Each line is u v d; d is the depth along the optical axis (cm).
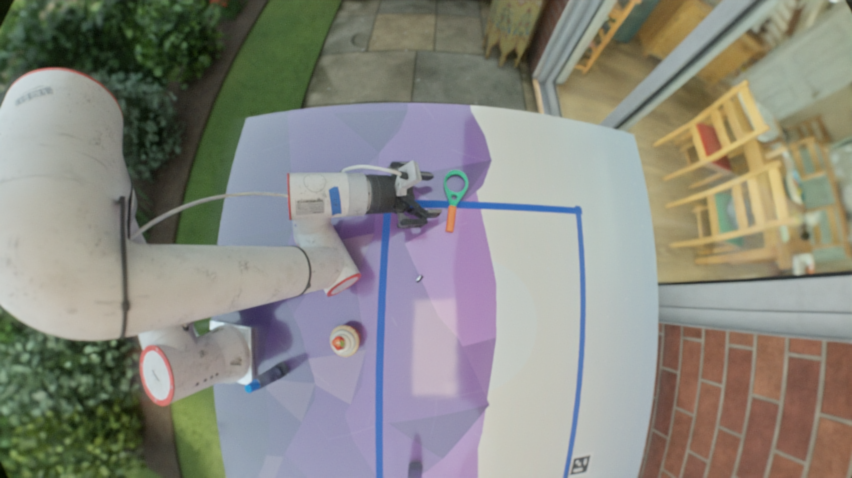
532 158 58.1
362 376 49.4
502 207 55.8
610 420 47.4
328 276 37.9
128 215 14.9
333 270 39.1
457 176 56.9
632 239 55.2
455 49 171.0
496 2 124.0
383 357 50.2
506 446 46.9
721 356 36.5
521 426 47.7
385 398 48.7
